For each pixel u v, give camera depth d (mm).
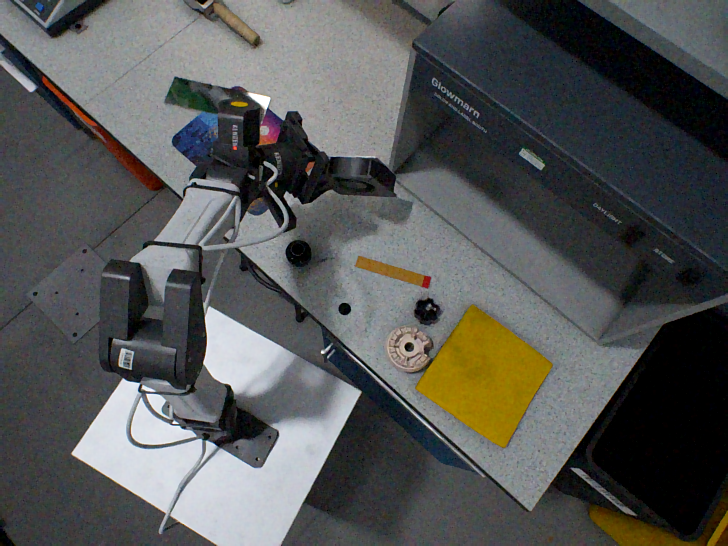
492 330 929
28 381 1763
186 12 1158
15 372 1771
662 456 1407
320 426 869
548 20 708
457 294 972
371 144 1067
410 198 1032
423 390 899
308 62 1127
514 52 689
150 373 508
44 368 1778
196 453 849
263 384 888
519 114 658
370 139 1071
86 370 1781
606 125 657
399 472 1712
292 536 1642
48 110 2099
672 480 1300
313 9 1173
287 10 1169
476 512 1682
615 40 701
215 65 1116
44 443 1703
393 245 999
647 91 676
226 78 1106
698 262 623
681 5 561
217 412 709
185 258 513
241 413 862
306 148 746
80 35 1128
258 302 1878
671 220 618
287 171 765
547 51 691
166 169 1033
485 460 881
